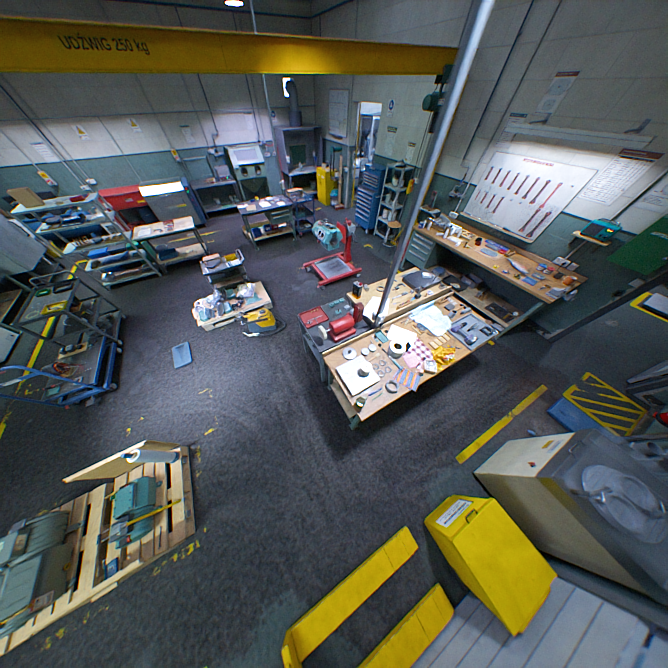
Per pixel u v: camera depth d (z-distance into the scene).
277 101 5.065
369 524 1.739
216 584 1.536
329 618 1.385
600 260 2.243
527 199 2.548
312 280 3.916
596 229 2.108
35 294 2.468
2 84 3.364
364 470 1.982
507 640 1.126
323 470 1.985
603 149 1.953
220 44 1.534
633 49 1.653
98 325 3.029
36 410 2.377
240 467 2.006
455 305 2.252
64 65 1.312
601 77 1.818
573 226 2.315
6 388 2.555
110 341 2.801
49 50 1.258
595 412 2.313
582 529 1.199
